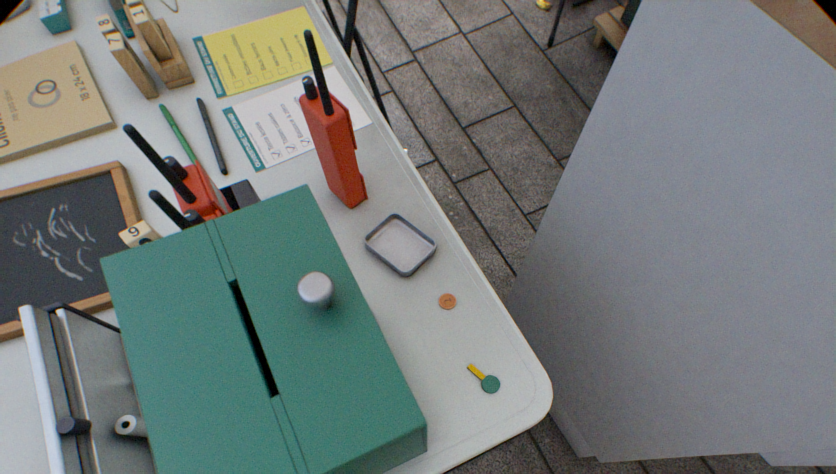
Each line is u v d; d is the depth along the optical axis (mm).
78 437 311
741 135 365
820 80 306
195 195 307
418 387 384
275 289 198
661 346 571
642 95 430
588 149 526
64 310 350
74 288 424
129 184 474
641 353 619
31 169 488
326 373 182
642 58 415
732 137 372
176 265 205
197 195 307
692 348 521
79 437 310
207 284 200
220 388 181
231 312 194
